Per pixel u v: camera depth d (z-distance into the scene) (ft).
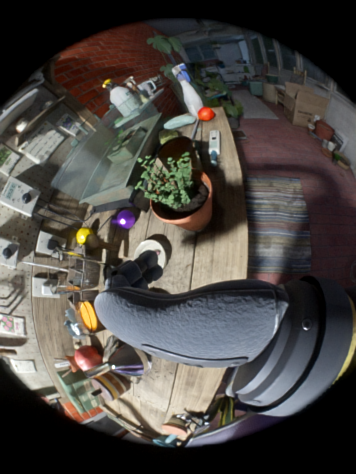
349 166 1.524
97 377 0.422
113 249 0.818
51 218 0.968
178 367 0.490
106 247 0.762
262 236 3.006
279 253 2.682
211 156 0.818
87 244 0.629
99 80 0.934
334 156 2.023
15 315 0.359
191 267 0.681
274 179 3.235
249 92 5.514
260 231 3.063
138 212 0.968
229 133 0.879
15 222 0.564
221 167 0.799
